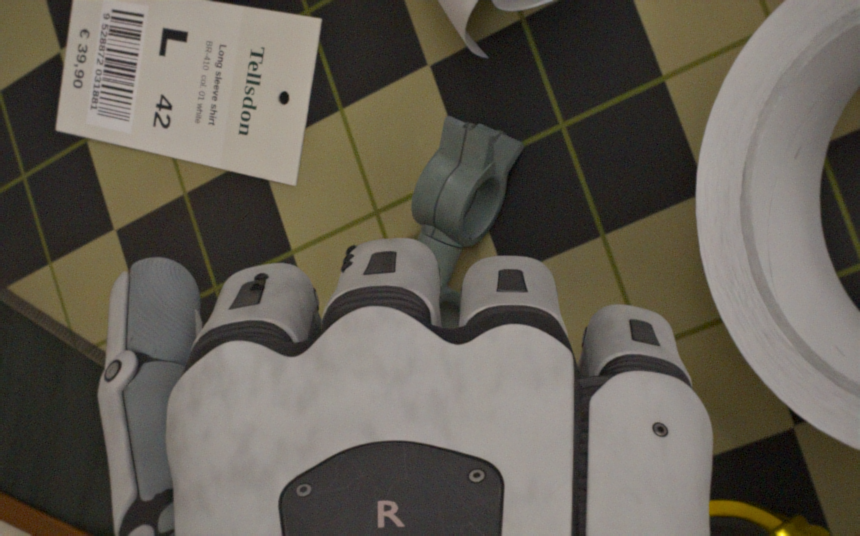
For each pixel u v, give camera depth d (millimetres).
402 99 394
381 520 196
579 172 370
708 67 352
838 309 326
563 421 209
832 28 288
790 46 293
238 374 218
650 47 359
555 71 372
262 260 419
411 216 395
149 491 232
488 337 219
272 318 233
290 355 224
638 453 204
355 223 403
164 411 245
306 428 211
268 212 417
